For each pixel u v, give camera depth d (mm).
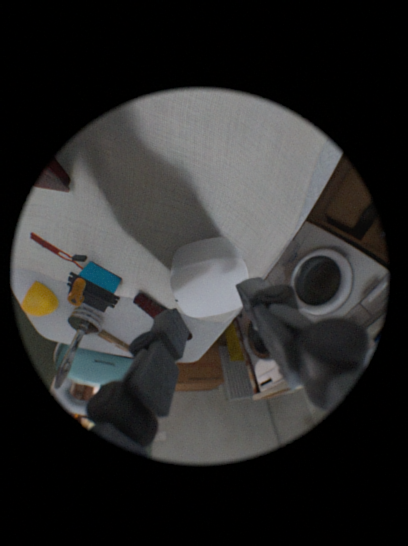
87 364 258
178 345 61
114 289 141
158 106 72
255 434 1151
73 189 98
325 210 903
